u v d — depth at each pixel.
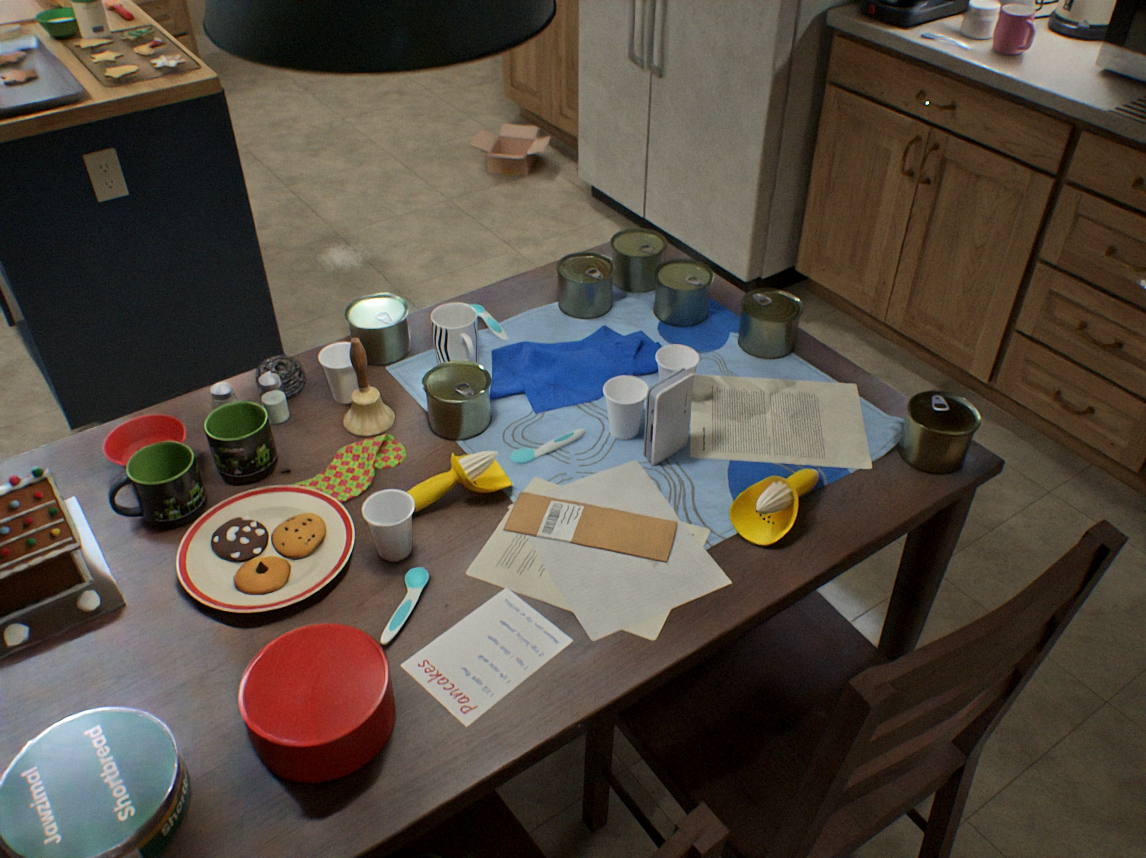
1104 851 1.869
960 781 1.541
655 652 1.286
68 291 2.423
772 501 1.412
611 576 1.381
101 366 2.575
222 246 2.593
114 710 1.149
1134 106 2.204
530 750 1.179
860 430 1.620
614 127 3.436
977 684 1.195
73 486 1.519
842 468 1.551
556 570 1.390
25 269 2.338
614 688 1.245
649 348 1.756
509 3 0.969
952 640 1.054
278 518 1.461
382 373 1.736
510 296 1.922
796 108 2.879
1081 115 2.236
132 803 1.062
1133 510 2.552
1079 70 2.367
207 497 1.501
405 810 1.121
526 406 1.666
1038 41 2.515
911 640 1.843
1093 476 2.649
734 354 1.779
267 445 1.508
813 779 1.141
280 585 1.348
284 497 1.477
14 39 2.448
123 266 2.469
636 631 1.311
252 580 1.348
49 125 2.182
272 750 1.118
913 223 2.750
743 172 2.991
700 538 1.436
